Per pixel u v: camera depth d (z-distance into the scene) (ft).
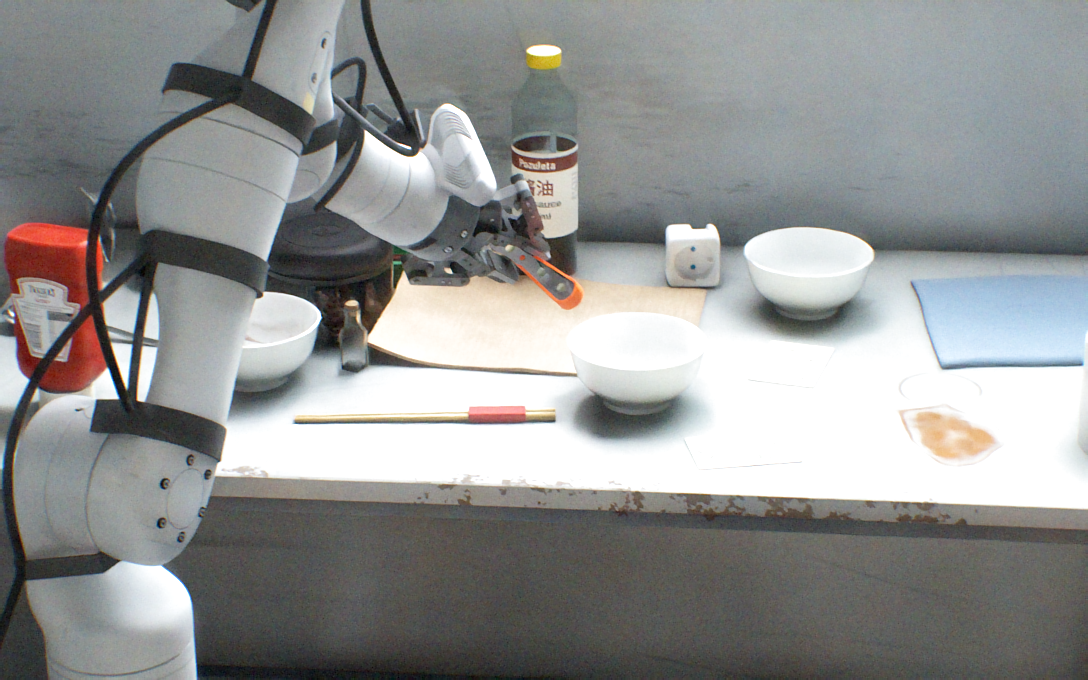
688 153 8.492
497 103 8.482
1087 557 8.974
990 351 7.721
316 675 9.274
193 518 5.119
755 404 7.430
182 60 8.523
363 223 6.491
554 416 7.327
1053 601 9.058
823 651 9.229
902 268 8.364
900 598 9.110
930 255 8.465
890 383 7.556
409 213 6.486
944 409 7.393
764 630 9.216
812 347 7.788
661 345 7.558
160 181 5.106
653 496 6.942
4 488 4.936
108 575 5.249
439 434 7.262
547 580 9.214
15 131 8.684
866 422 7.317
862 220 8.533
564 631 9.295
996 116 8.343
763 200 8.536
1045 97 8.301
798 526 7.013
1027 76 8.278
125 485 4.977
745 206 8.551
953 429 7.264
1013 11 8.194
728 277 8.304
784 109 8.399
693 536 9.085
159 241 5.045
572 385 7.556
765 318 7.999
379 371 7.655
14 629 9.506
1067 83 8.276
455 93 8.481
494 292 8.162
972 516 6.877
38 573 5.109
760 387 7.536
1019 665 9.177
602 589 9.209
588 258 8.461
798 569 9.101
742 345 7.812
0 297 8.947
